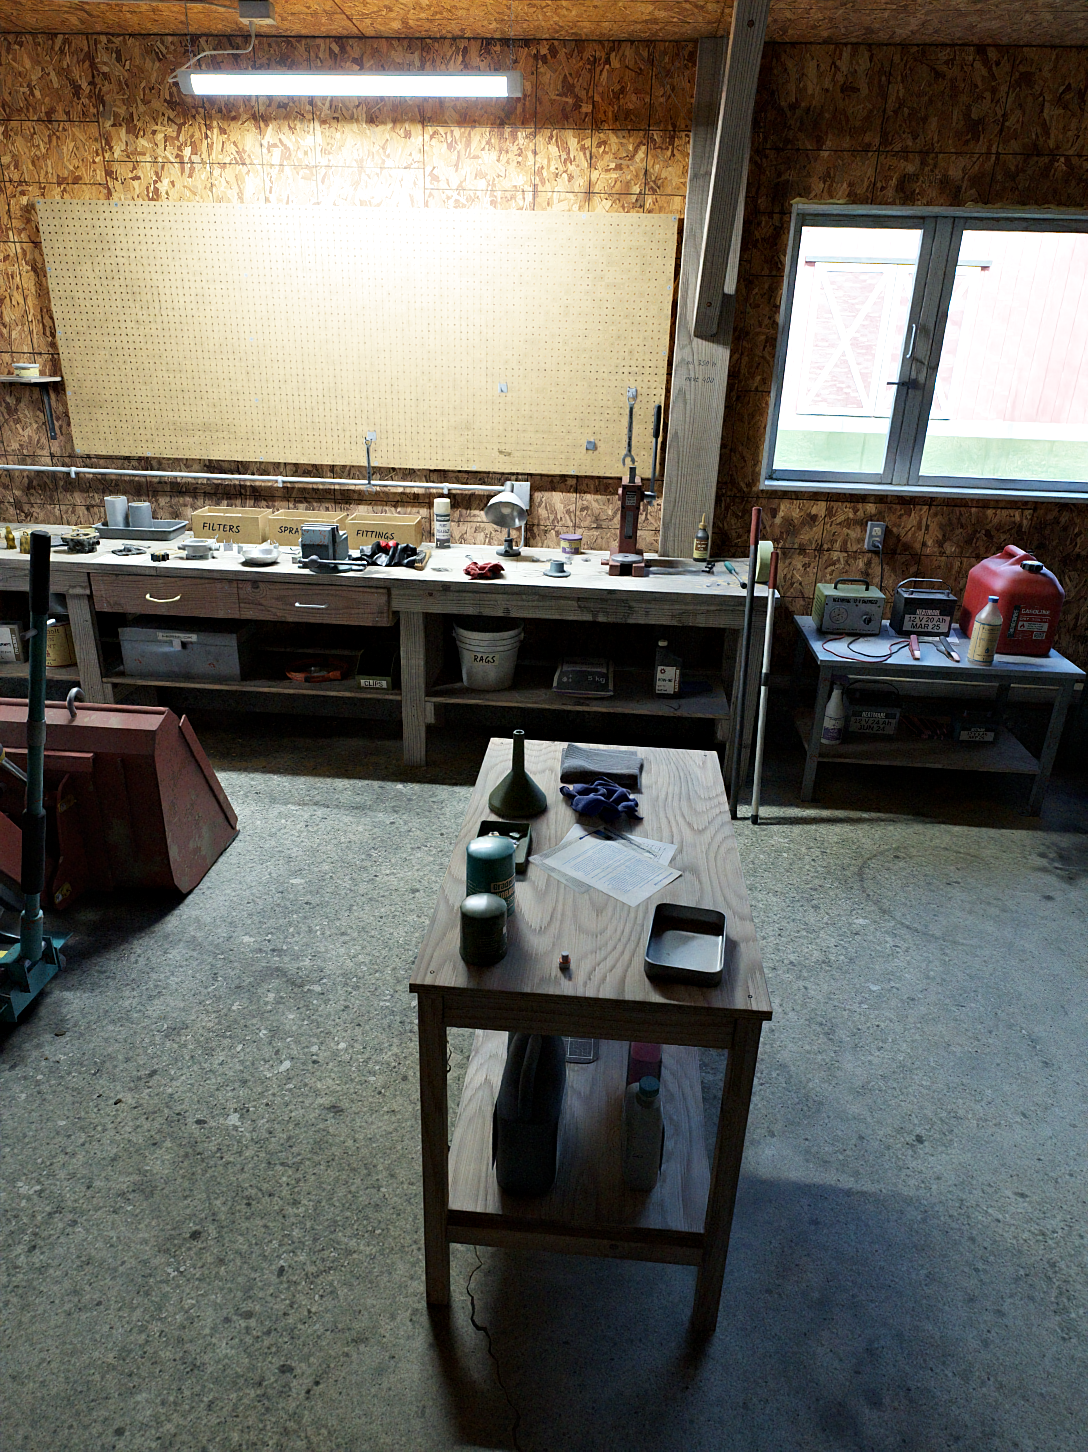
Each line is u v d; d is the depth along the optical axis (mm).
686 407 3606
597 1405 1528
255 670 3828
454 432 3747
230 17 3113
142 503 3873
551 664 4038
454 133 3367
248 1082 2153
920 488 3747
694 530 3786
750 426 3672
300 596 3442
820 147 3293
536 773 2062
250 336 3669
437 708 3694
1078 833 3378
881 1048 2320
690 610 3350
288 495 3927
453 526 3920
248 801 3412
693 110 3254
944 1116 2122
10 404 3875
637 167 3361
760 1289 1723
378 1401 1524
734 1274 1749
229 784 3533
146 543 3778
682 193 3381
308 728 4043
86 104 3427
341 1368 1570
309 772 3647
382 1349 1601
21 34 3358
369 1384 1548
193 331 3679
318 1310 1661
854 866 3119
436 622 3917
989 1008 2472
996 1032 2387
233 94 3377
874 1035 2363
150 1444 1455
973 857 3198
